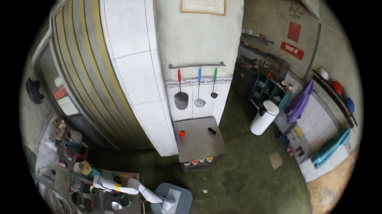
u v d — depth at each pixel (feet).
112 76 2.391
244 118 7.292
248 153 5.325
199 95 3.477
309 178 2.639
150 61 1.884
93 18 1.076
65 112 2.715
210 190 4.040
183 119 4.217
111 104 3.100
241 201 3.431
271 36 5.211
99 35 1.483
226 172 4.659
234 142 5.927
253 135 6.195
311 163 2.891
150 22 1.342
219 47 2.407
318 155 2.263
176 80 2.916
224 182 4.282
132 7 1.032
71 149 2.857
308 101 3.575
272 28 4.756
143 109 2.741
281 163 4.467
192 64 2.661
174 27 1.896
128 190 1.580
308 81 3.356
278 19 3.793
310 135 3.401
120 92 2.825
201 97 3.555
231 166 4.873
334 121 1.626
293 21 2.718
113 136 4.428
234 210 3.146
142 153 5.385
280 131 6.171
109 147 5.376
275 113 4.568
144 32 1.447
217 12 1.709
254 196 3.481
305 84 3.445
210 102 3.801
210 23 1.925
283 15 3.184
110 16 0.992
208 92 3.451
